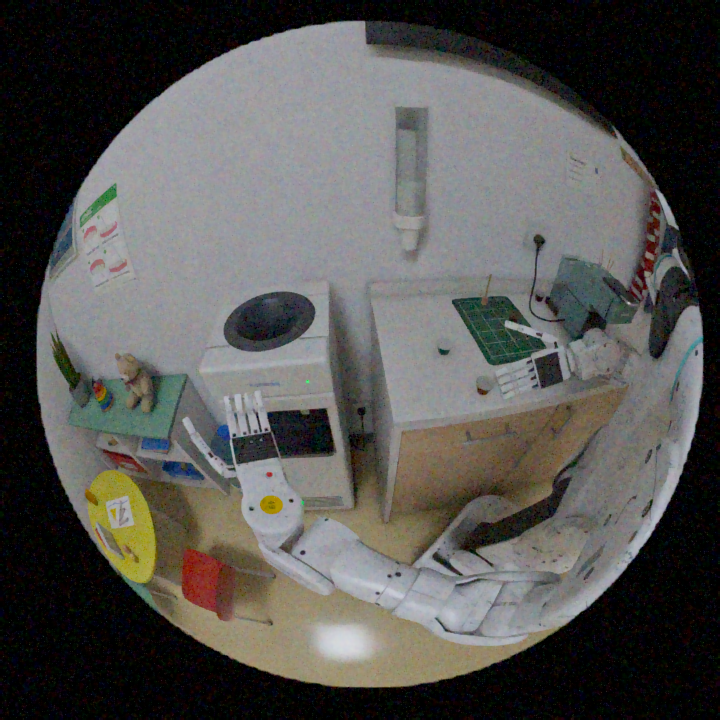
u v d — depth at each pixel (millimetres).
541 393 673
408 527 1249
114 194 537
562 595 95
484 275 964
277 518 322
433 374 732
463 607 243
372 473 1467
